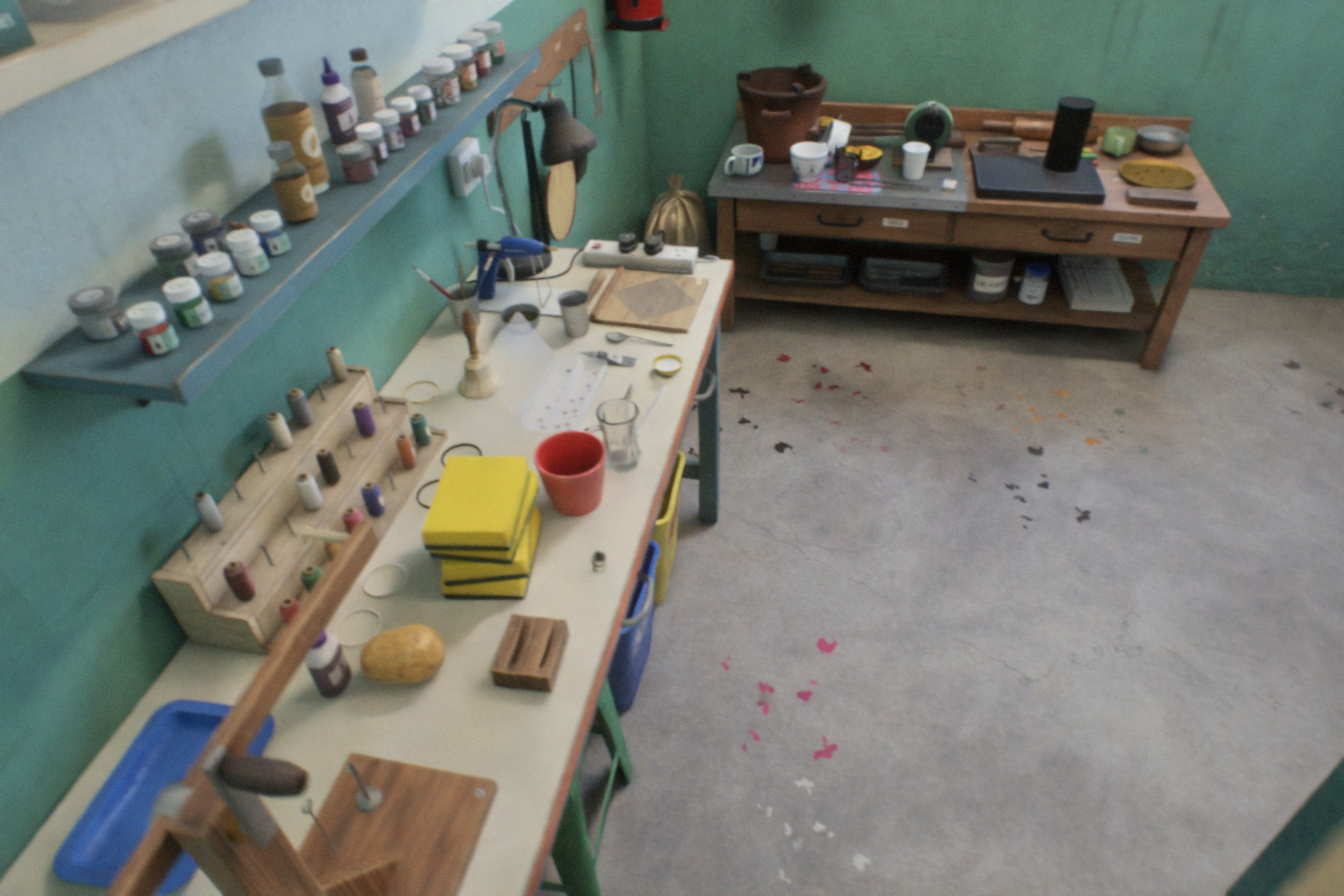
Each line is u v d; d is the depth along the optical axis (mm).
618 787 1799
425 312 1736
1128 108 2896
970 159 2821
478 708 1077
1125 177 2663
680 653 2050
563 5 2298
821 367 2915
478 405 1551
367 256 1506
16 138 861
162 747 1045
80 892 921
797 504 2420
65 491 962
